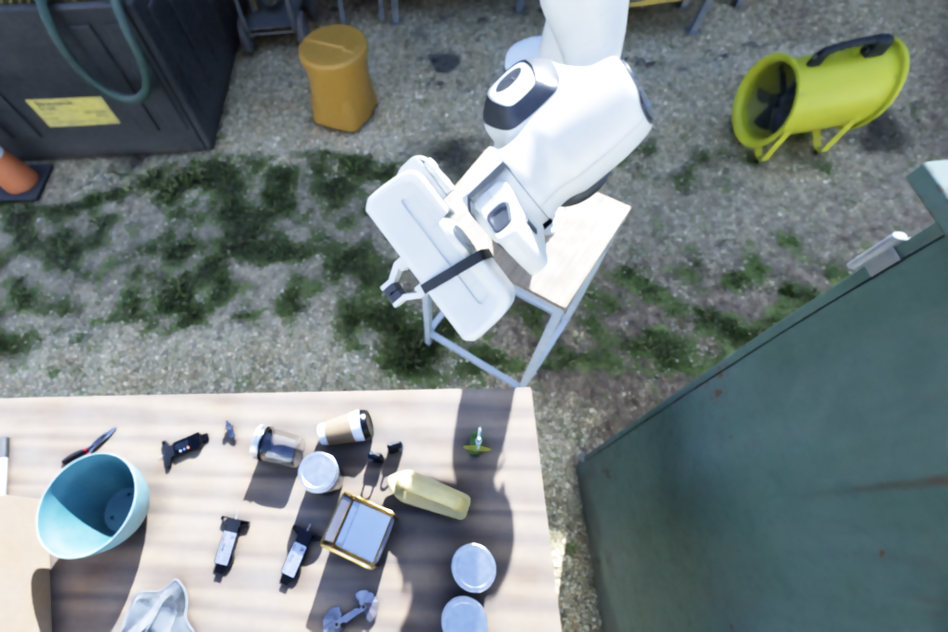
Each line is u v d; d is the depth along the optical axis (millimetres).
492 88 505
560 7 571
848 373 601
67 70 2254
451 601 762
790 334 689
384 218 521
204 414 1033
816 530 661
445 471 935
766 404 741
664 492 1077
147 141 2622
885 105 2037
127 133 2575
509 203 431
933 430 513
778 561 734
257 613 853
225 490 956
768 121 2231
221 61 2822
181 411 1041
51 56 2196
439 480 928
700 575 945
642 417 1182
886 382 556
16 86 2339
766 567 760
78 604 887
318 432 944
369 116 2662
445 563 862
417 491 844
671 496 1045
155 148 2667
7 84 2332
